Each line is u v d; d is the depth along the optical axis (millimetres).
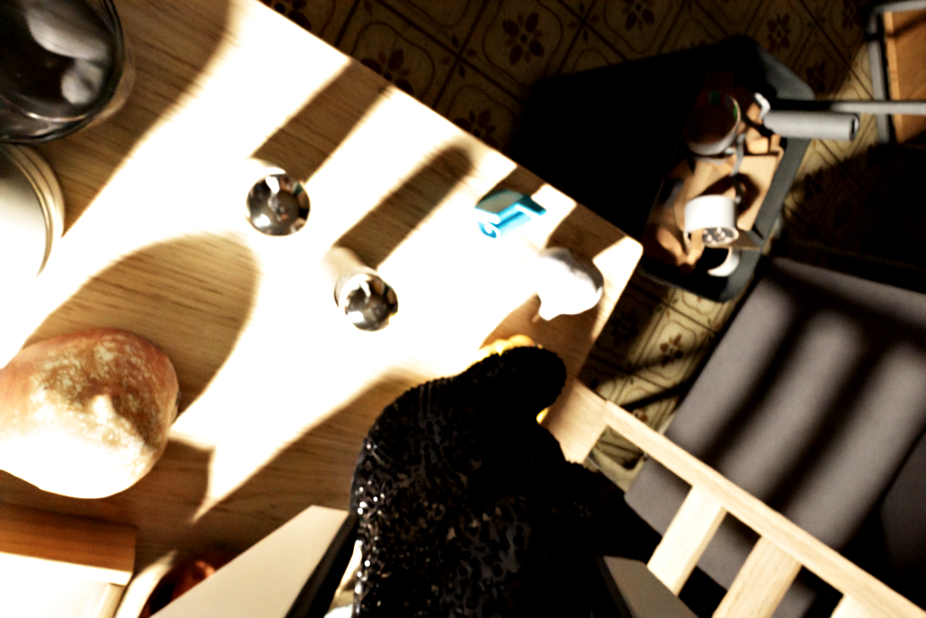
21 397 280
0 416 280
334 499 438
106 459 294
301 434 409
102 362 297
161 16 296
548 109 1148
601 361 1576
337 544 83
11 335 310
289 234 281
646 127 877
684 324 1681
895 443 962
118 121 302
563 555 81
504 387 147
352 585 473
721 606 735
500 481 106
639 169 868
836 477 1006
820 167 1739
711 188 895
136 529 372
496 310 450
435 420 130
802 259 1841
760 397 1176
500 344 435
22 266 244
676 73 848
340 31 1023
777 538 707
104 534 352
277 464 408
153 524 380
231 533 408
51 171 286
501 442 127
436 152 388
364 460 135
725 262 949
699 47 837
